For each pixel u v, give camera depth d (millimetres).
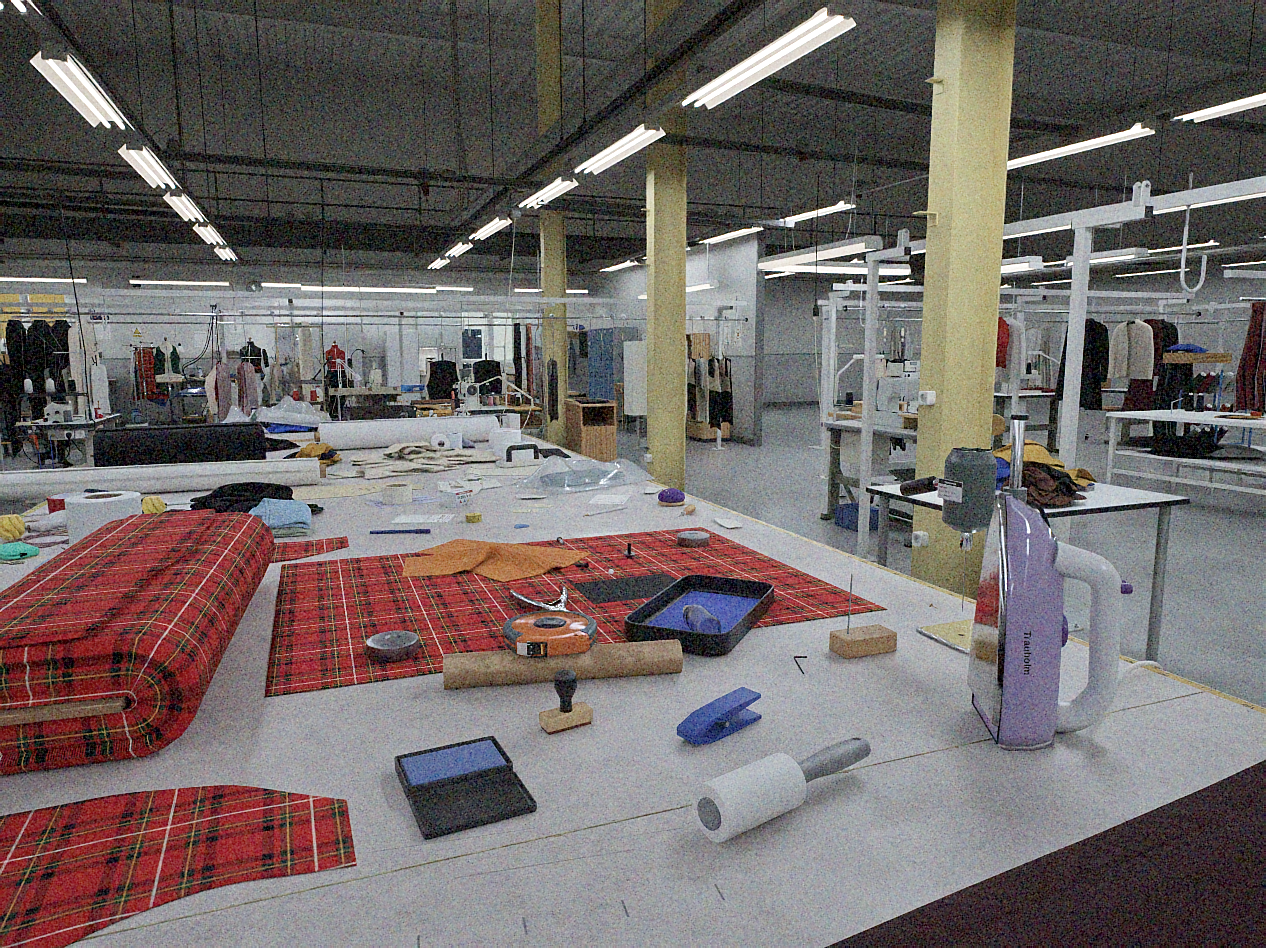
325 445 3239
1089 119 17846
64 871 703
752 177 19084
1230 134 15991
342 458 3472
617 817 783
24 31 13451
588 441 8860
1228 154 16046
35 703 856
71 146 14363
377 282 16462
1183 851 512
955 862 711
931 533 3860
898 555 5409
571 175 7408
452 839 749
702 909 653
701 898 666
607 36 13807
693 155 18494
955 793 822
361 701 1047
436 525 2112
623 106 6853
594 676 1106
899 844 737
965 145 3690
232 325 15636
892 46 14526
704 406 10598
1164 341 9529
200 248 15275
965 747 917
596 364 16334
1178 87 16732
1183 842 521
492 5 12715
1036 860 533
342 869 706
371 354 16605
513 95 16918
